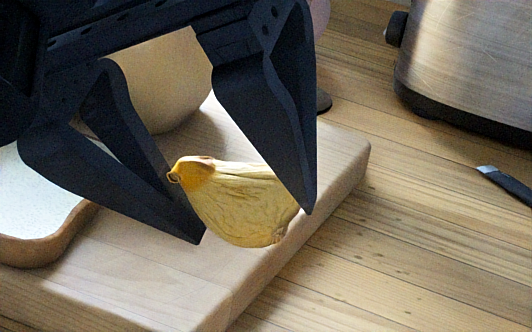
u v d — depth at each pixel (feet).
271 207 1.565
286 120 1.401
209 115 2.379
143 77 2.125
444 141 2.641
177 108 2.216
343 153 2.330
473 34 2.596
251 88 1.362
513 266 2.212
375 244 2.199
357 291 2.050
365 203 2.331
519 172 2.566
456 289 2.109
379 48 3.070
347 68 2.917
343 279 2.076
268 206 1.565
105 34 1.403
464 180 2.489
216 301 1.817
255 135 1.430
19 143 1.499
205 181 1.580
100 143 2.102
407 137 2.627
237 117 1.406
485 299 2.096
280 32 1.477
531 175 2.563
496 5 2.557
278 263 2.029
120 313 1.749
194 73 2.236
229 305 1.849
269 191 1.556
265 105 1.382
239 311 1.907
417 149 2.582
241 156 2.248
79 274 1.819
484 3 2.566
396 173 2.466
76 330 1.774
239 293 1.877
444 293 2.091
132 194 1.544
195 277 1.864
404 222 2.290
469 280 2.143
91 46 1.417
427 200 2.384
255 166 1.590
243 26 1.348
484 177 2.517
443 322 2.010
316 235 2.192
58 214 1.872
